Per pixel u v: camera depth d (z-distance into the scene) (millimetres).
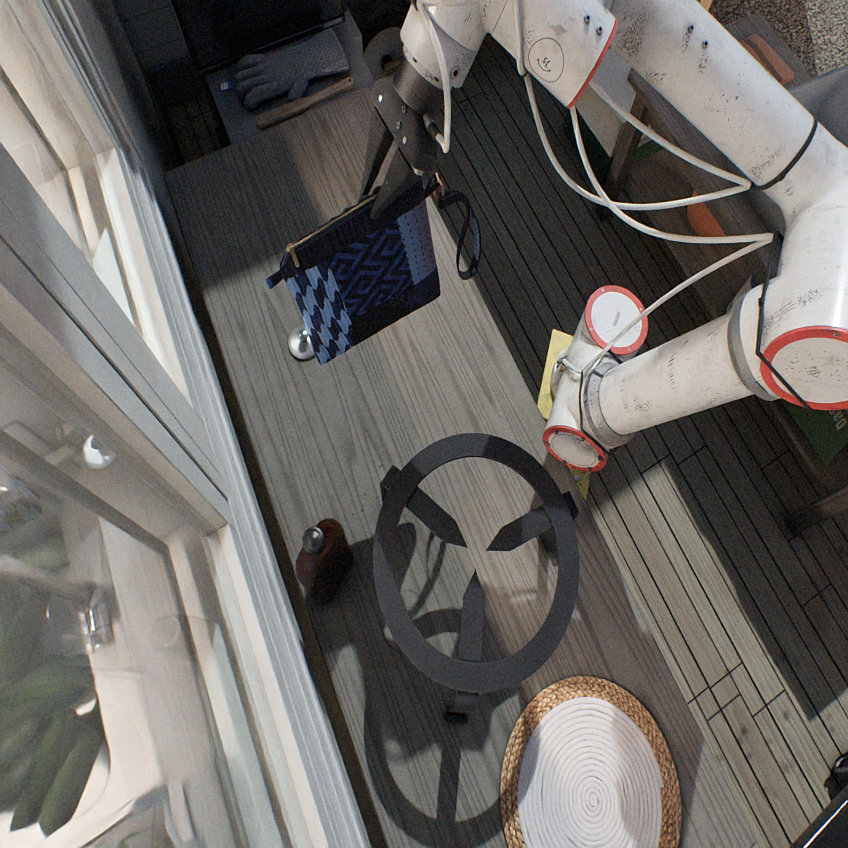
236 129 1355
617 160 2170
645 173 2242
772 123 602
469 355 1130
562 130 2556
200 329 1168
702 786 901
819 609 1912
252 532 821
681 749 917
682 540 1966
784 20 2888
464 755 898
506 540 794
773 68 1915
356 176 1263
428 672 727
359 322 785
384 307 787
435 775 886
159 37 2269
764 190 657
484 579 989
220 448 857
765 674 1834
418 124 593
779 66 1920
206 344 1178
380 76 2402
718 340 688
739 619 1888
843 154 617
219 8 1317
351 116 1320
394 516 791
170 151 2202
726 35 589
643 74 621
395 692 923
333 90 1360
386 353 1122
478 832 864
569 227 2379
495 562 1000
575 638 965
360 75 1434
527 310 2235
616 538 1956
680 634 1862
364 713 910
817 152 611
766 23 2023
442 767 891
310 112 1318
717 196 698
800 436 1901
